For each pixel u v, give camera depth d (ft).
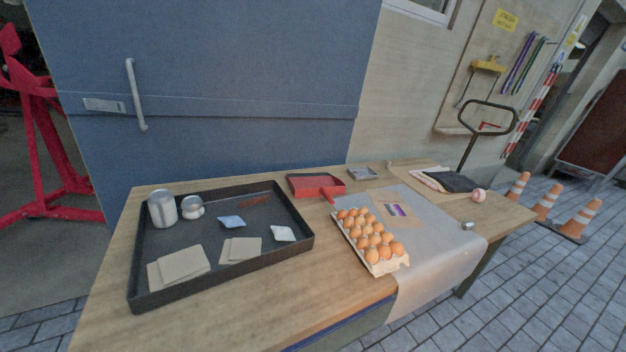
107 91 2.571
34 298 3.602
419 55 4.649
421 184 3.995
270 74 3.314
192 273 1.820
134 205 2.472
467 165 8.135
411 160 5.040
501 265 5.815
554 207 9.328
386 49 4.209
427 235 2.739
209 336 1.477
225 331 1.516
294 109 3.714
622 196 11.659
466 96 5.993
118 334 1.416
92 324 1.443
